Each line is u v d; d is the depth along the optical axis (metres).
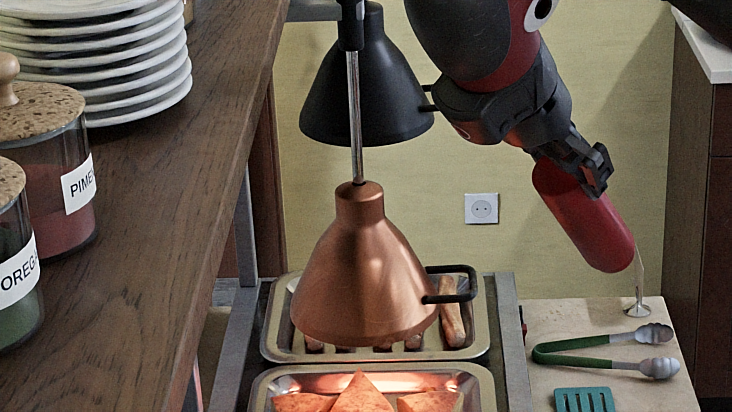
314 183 3.498
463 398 1.659
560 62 3.338
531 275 3.595
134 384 0.703
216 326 2.010
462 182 3.484
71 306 0.779
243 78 1.103
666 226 3.471
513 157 3.450
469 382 1.718
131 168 0.951
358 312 1.501
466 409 1.683
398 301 1.510
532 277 3.597
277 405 1.636
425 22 1.079
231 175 0.936
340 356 1.775
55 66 0.964
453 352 1.771
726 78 2.818
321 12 1.418
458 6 1.058
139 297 0.785
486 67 1.107
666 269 3.488
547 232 3.539
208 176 0.933
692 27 3.060
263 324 1.895
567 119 1.223
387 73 1.676
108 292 0.792
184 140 0.992
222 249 0.883
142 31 0.976
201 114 1.037
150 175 0.939
